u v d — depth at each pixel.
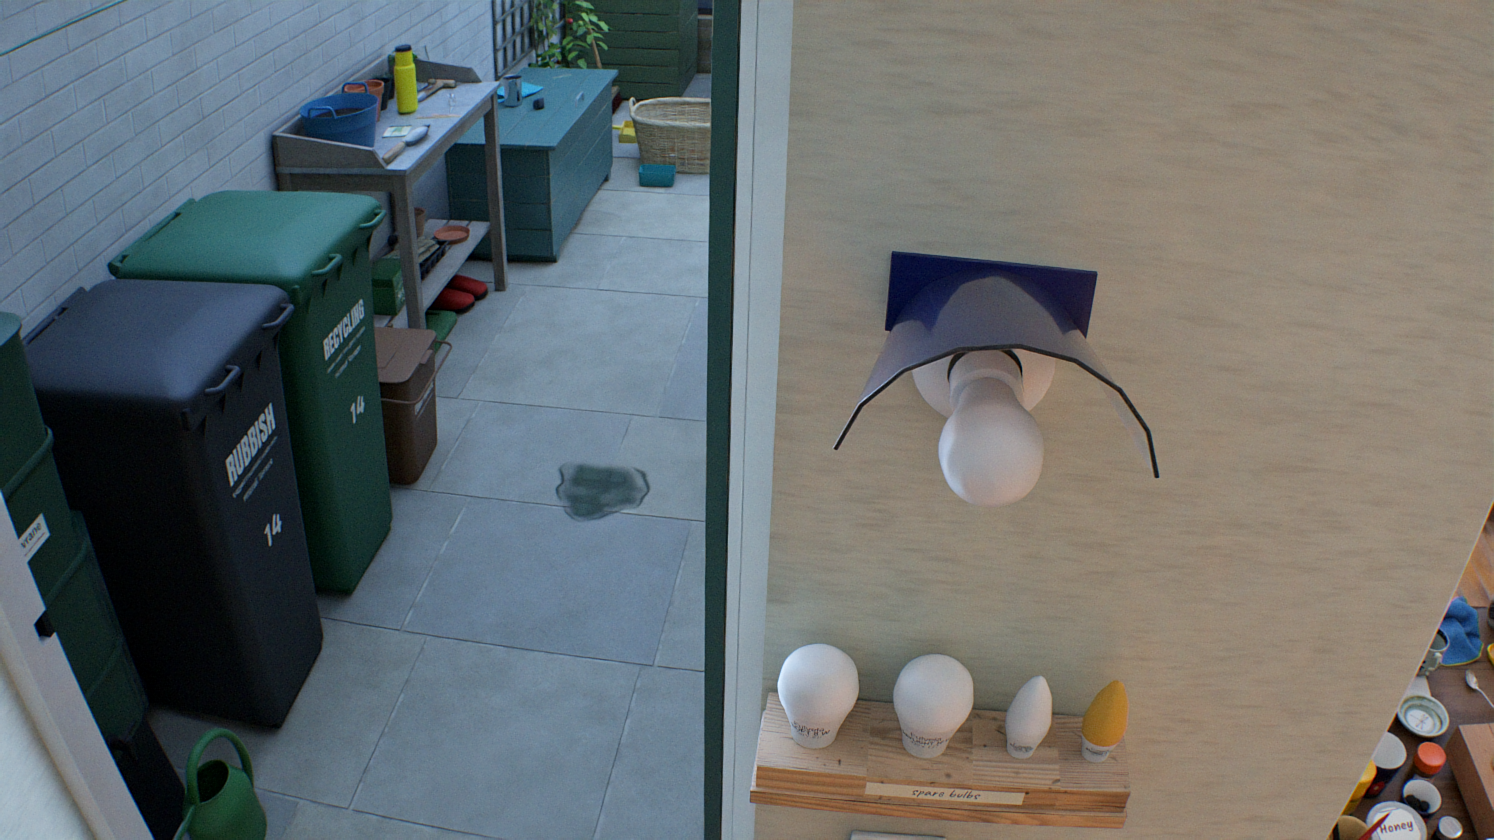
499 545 3.250
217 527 2.227
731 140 0.981
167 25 2.710
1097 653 0.865
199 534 2.217
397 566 3.152
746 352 0.975
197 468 2.132
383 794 2.471
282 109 3.448
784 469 0.811
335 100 3.589
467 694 2.757
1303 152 0.640
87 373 2.042
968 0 0.626
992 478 0.624
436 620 2.977
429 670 2.819
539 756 2.602
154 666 2.501
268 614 2.490
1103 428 0.761
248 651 2.424
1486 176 0.624
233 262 2.467
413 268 3.585
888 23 0.640
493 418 3.798
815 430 0.791
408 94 3.816
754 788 0.867
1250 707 0.879
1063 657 0.871
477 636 2.934
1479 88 0.595
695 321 4.388
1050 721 0.842
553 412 3.837
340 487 2.866
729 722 1.210
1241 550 0.798
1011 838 0.994
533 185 4.577
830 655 0.842
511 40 5.589
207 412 2.092
